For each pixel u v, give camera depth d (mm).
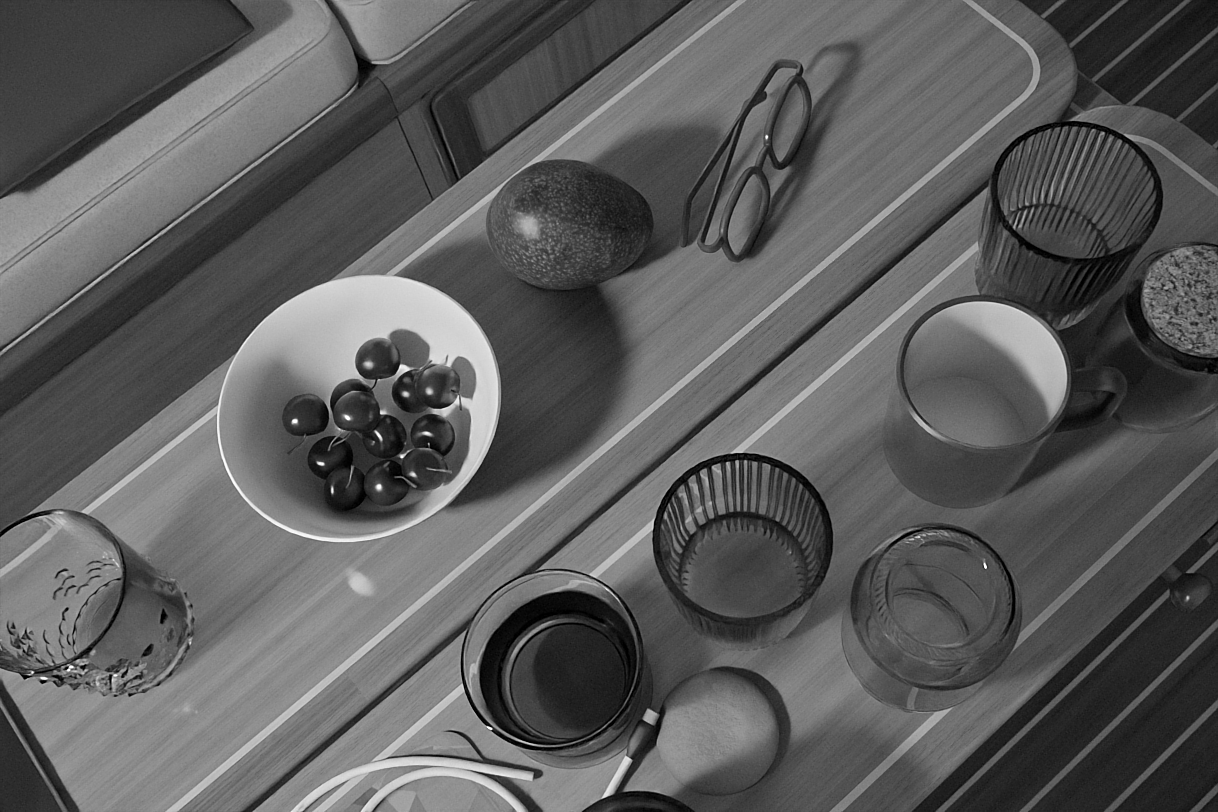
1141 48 1640
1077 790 1325
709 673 664
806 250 755
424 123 1434
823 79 797
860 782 644
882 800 640
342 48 1299
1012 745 1348
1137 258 732
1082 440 697
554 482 718
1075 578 670
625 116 801
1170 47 1637
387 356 706
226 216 1314
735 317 744
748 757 645
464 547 709
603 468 718
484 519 714
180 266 1321
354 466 722
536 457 724
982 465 618
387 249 783
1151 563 669
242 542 723
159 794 676
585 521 712
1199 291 617
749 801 646
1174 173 750
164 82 1190
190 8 1184
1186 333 609
